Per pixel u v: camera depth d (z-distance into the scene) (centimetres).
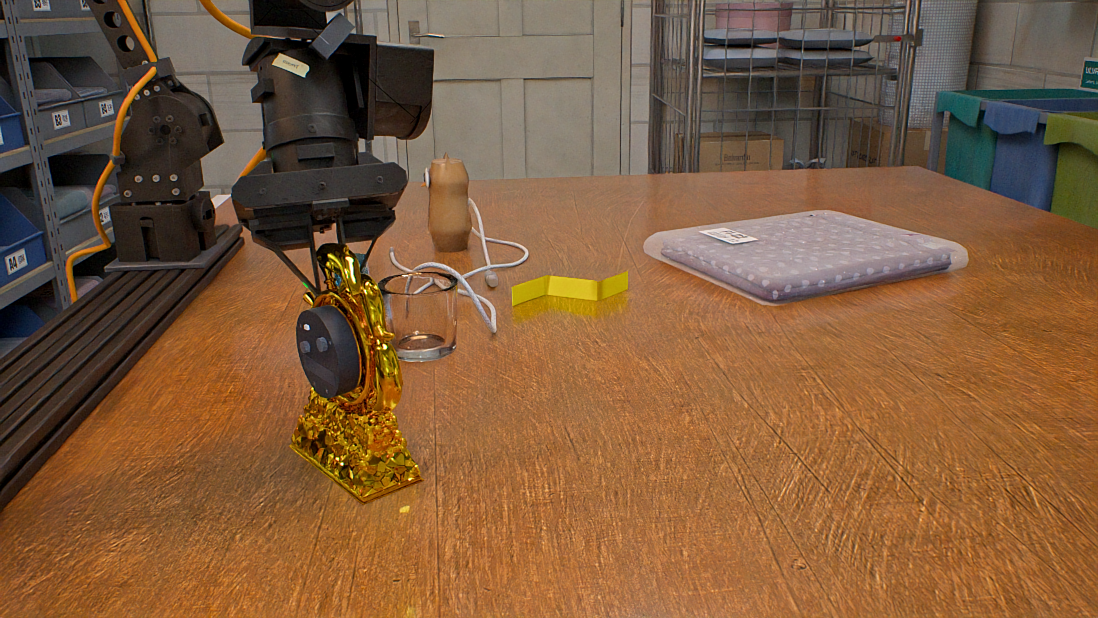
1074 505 57.7
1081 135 208.7
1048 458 63.6
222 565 52.9
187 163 100.4
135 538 55.7
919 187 155.4
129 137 98.8
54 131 269.1
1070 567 51.4
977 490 59.6
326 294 60.7
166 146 99.6
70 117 279.0
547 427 69.5
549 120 363.9
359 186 59.0
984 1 334.4
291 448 66.6
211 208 106.2
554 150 367.9
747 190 155.2
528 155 368.1
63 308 268.1
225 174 364.5
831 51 292.7
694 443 66.6
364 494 59.0
